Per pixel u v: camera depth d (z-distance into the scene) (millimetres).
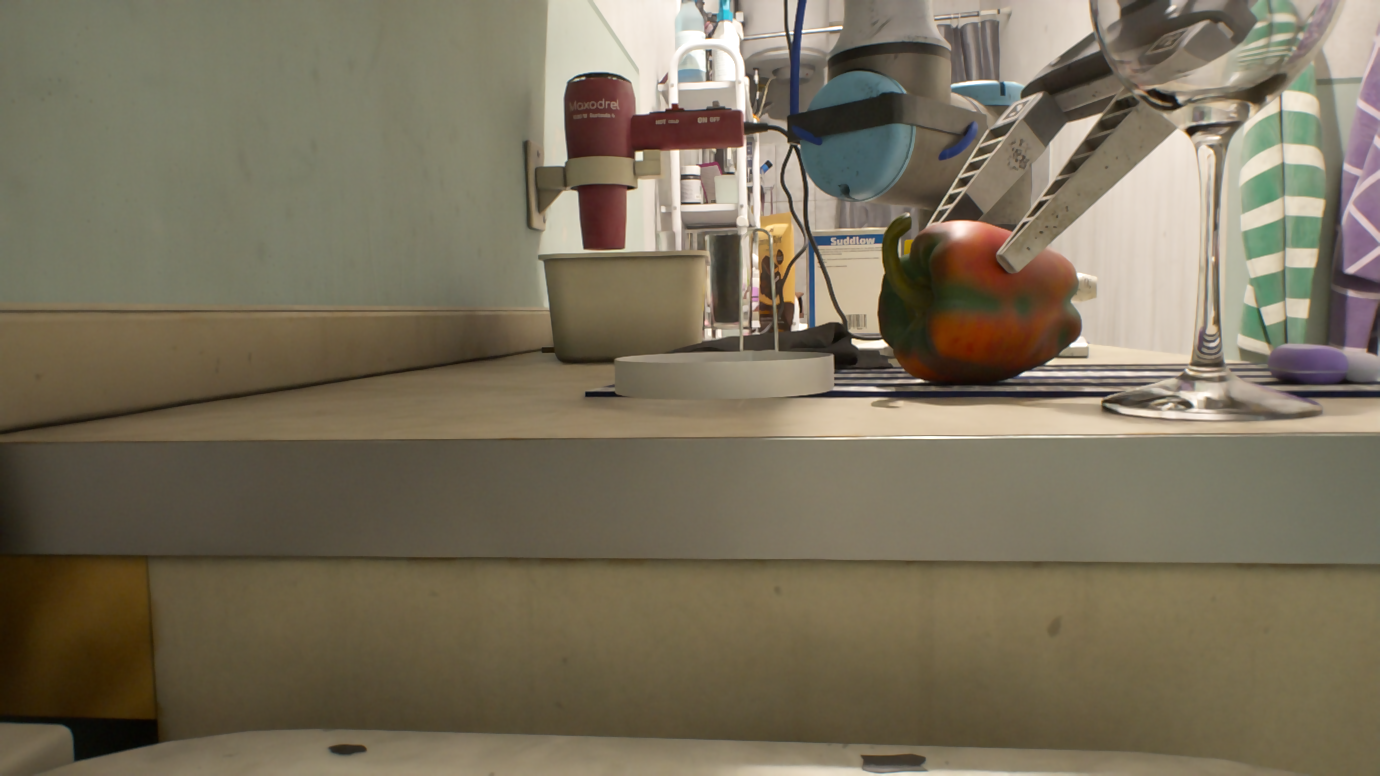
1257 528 280
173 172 470
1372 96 2008
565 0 1272
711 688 305
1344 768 285
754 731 305
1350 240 1996
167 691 327
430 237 795
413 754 259
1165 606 288
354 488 311
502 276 986
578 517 303
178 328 447
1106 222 2858
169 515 319
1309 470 277
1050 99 502
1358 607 282
